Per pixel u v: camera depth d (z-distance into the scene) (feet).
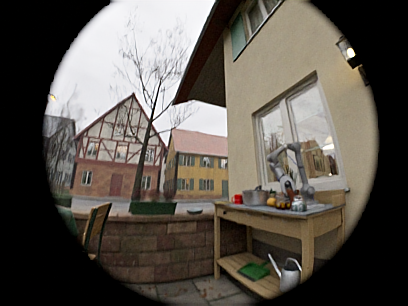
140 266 4.346
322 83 4.401
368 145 3.036
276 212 2.976
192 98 23.677
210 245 5.526
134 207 4.884
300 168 3.610
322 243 3.638
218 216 5.459
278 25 6.498
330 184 4.016
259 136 7.302
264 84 7.081
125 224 4.575
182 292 3.923
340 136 3.763
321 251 3.582
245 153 7.747
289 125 5.738
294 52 5.549
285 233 2.814
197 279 4.785
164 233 5.005
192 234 5.367
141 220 4.725
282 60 6.131
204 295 3.803
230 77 10.541
